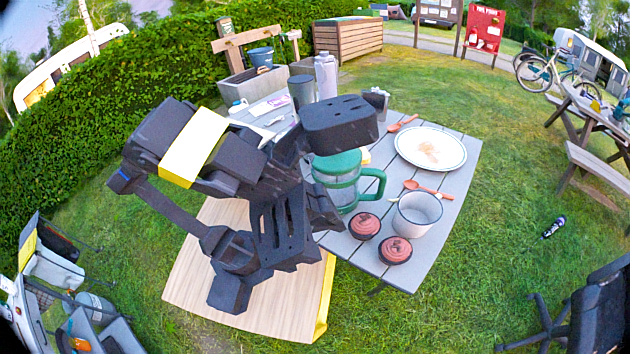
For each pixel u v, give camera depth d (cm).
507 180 128.4
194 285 50.3
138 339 57.7
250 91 207.7
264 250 14.8
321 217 24.1
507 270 82.0
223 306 41.9
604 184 101.4
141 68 159.8
